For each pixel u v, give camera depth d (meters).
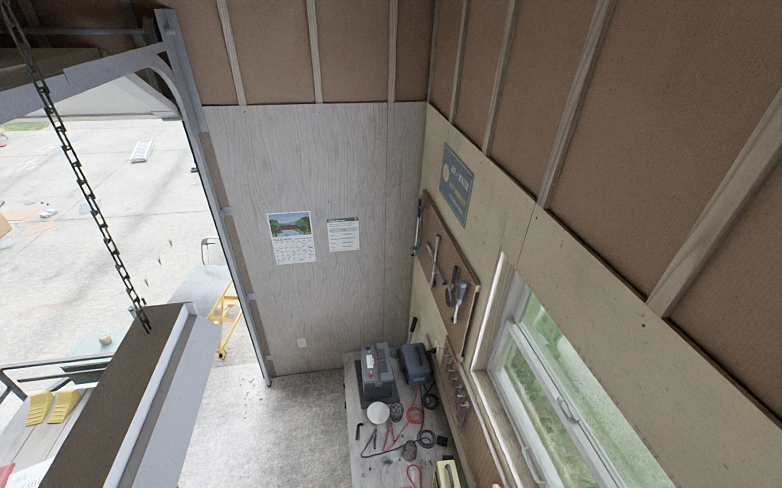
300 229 2.330
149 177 6.677
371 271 2.648
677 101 0.589
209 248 4.816
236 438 2.742
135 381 0.489
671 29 0.589
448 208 1.754
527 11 0.991
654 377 0.655
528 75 1.010
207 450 2.666
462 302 1.591
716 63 0.526
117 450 0.414
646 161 0.655
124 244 4.861
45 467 2.047
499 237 1.231
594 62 0.754
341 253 2.503
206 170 1.928
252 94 1.831
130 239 4.963
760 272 0.492
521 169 1.087
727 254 0.532
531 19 0.975
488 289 1.357
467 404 1.589
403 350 2.239
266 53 1.736
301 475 2.536
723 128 0.524
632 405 0.711
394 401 2.081
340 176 2.160
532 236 1.024
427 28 1.790
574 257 0.850
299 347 3.009
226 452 2.656
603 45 0.734
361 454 1.833
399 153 2.138
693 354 0.578
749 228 0.501
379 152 2.113
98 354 2.501
